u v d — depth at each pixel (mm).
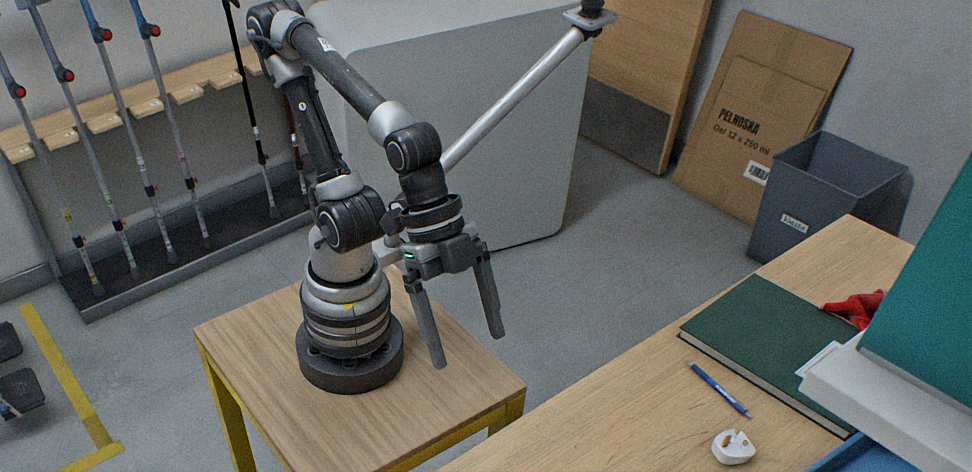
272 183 3271
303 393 1228
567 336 2581
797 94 2636
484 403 1190
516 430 1190
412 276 859
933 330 511
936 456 502
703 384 1229
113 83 2481
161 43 2657
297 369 1265
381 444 1149
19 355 2688
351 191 1004
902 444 519
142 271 2906
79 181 2784
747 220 2916
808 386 561
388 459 1129
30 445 2407
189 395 2508
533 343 2569
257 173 3211
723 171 2936
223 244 2988
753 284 1347
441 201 828
